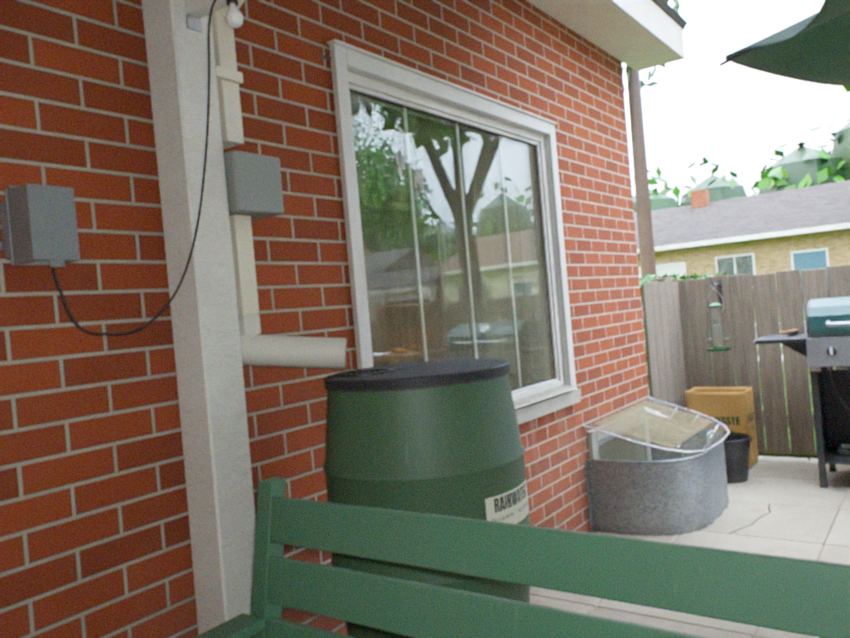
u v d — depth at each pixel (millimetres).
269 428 1990
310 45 2223
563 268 3558
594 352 3859
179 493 1748
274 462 1996
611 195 4208
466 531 1141
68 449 1538
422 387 1587
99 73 1652
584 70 3992
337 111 2287
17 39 1511
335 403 1700
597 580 1009
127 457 1645
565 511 3449
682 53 4503
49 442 1508
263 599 1382
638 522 3567
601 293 3991
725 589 913
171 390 1748
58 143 1564
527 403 3108
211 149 1674
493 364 1733
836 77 2687
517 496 1686
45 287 1521
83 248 1593
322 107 2248
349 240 2289
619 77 4438
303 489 2078
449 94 2810
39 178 1526
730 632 2502
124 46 1708
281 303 2055
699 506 3586
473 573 1126
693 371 5128
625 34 4027
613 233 4196
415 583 1191
